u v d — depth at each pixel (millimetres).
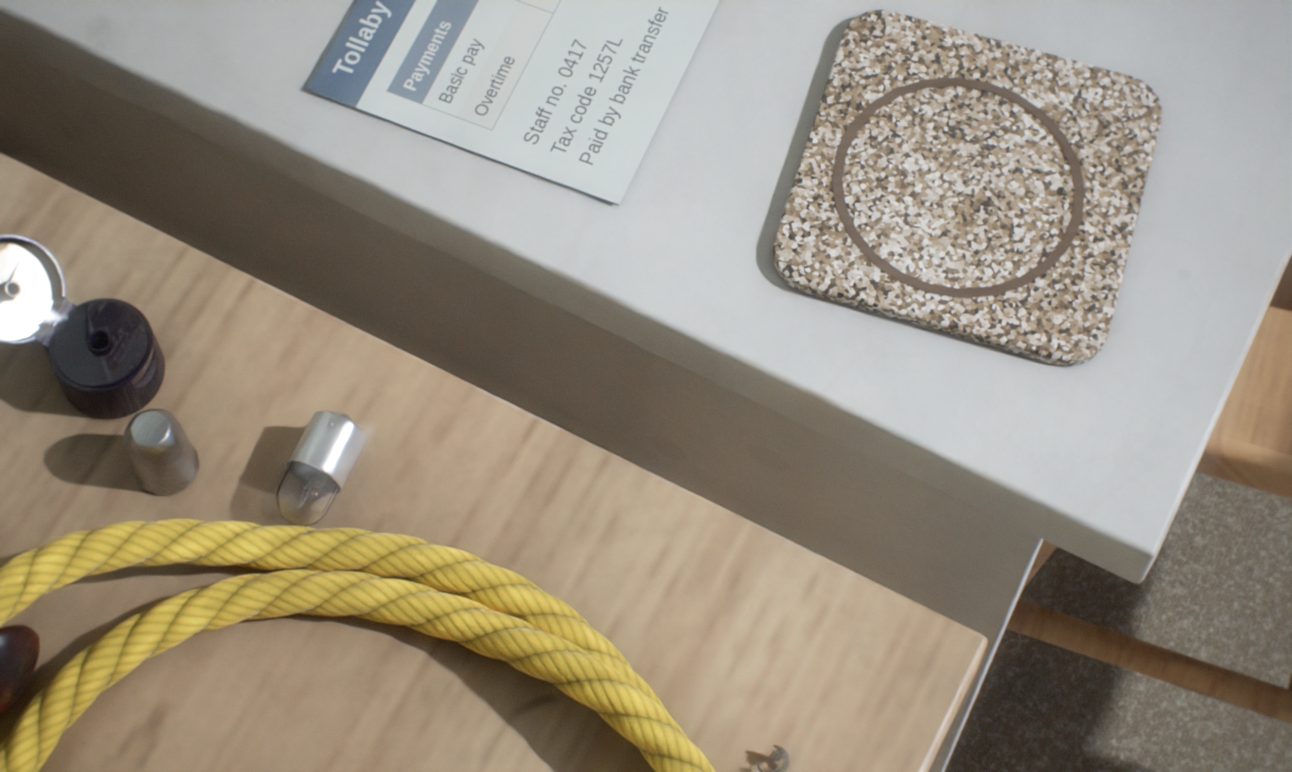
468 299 695
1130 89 646
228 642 576
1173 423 605
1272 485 926
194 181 725
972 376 611
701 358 624
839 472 665
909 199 629
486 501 594
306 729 566
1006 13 663
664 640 577
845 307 620
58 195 634
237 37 658
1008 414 606
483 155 641
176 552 568
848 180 632
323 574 573
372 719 567
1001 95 644
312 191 686
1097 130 640
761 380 616
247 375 610
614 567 586
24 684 553
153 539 565
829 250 622
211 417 604
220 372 610
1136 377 611
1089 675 1350
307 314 618
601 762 563
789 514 710
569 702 570
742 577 585
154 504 593
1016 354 614
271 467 598
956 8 664
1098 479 597
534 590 571
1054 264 620
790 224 625
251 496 594
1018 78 647
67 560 551
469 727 567
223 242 756
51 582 547
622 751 564
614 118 645
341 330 616
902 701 570
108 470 597
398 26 658
